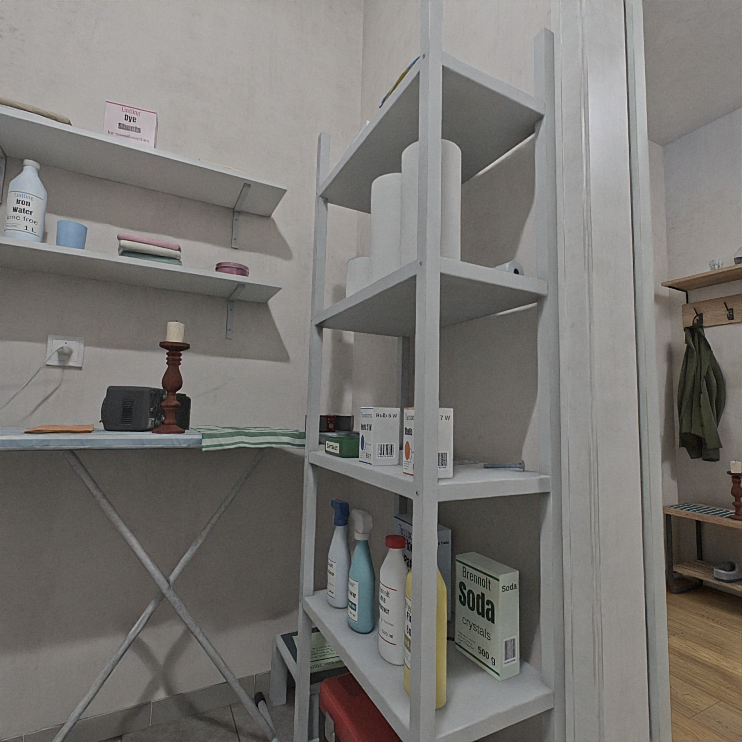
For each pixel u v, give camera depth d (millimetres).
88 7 1327
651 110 2496
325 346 1609
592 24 817
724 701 1436
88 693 1050
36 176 1137
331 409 1601
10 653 1129
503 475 755
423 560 623
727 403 2412
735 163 2456
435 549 634
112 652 1231
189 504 1354
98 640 1218
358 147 945
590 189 776
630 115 868
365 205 1209
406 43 1444
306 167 1628
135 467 1293
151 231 1362
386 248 846
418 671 611
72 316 1248
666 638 773
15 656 1133
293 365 1546
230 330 1438
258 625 1422
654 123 2605
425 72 706
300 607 1068
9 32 1229
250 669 1401
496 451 942
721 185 2511
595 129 797
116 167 1245
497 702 691
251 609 1416
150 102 1390
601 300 766
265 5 1601
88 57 1317
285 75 1617
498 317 965
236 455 1431
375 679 743
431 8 711
